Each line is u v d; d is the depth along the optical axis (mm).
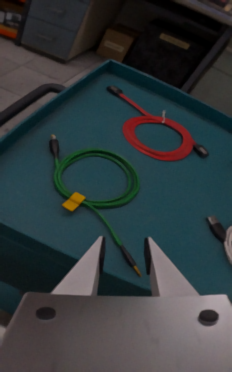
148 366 66
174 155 420
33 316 87
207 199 391
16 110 433
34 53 1855
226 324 82
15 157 335
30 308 91
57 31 1641
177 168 409
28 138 358
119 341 76
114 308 93
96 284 156
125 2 1919
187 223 356
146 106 478
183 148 432
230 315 86
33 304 93
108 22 1935
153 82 493
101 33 1991
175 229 344
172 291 129
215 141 481
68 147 369
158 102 497
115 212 333
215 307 91
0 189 304
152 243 189
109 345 75
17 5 1763
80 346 74
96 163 368
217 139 487
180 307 93
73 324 84
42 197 315
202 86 1717
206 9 1237
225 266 334
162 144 430
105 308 93
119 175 368
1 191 303
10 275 392
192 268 319
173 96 501
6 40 1870
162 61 1984
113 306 94
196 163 429
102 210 329
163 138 439
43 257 281
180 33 1817
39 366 65
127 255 297
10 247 295
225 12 1259
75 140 380
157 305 94
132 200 350
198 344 74
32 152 347
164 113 482
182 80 2051
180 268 314
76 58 1964
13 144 344
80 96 440
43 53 1849
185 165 418
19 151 342
